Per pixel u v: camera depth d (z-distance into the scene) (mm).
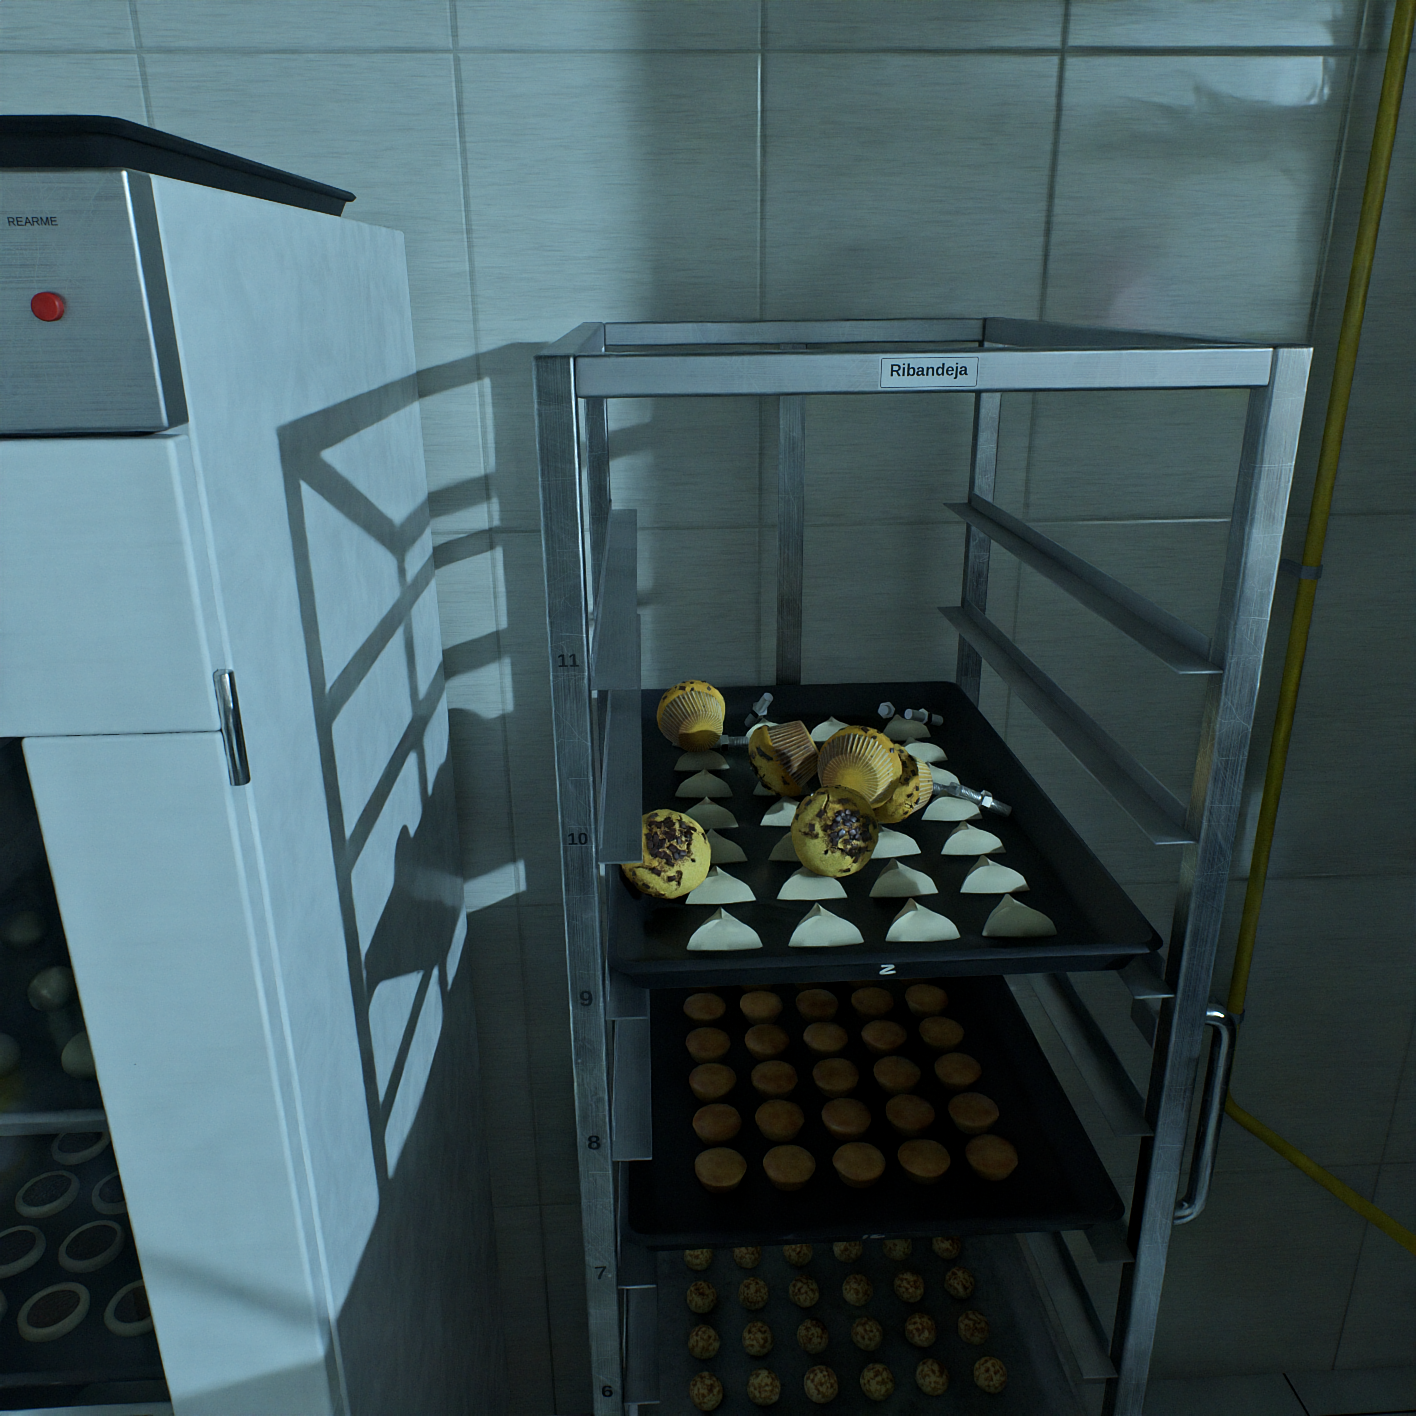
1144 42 1266
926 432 1397
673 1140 1069
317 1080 849
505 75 1243
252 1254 807
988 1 1245
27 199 576
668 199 1294
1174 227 1333
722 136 1275
